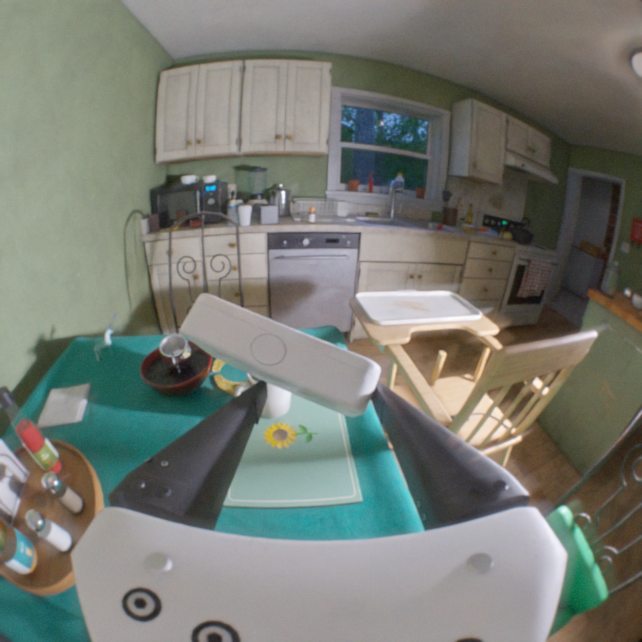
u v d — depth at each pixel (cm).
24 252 52.9
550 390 51.9
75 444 38.4
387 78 172.7
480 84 161.6
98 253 102.7
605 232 314.8
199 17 85.4
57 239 70.7
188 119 143.7
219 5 77.2
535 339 230.3
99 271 104.7
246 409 12.8
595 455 85.3
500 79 137.2
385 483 39.9
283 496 37.7
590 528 61.5
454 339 227.9
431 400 55.4
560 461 105.4
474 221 248.6
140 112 116.1
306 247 175.9
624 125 87.0
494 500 5.4
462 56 122.4
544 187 238.6
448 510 5.8
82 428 42.5
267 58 152.3
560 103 126.5
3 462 20.3
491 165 191.2
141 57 90.9
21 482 23.1
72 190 74.8
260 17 98.3
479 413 72.3
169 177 187.1
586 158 193.1
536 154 187.7
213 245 163.8
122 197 119.7
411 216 236.5
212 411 53.6
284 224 166.5
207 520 6.5
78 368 59.3
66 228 75.6
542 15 39.5
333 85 172.5
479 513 5.4
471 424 69.2
